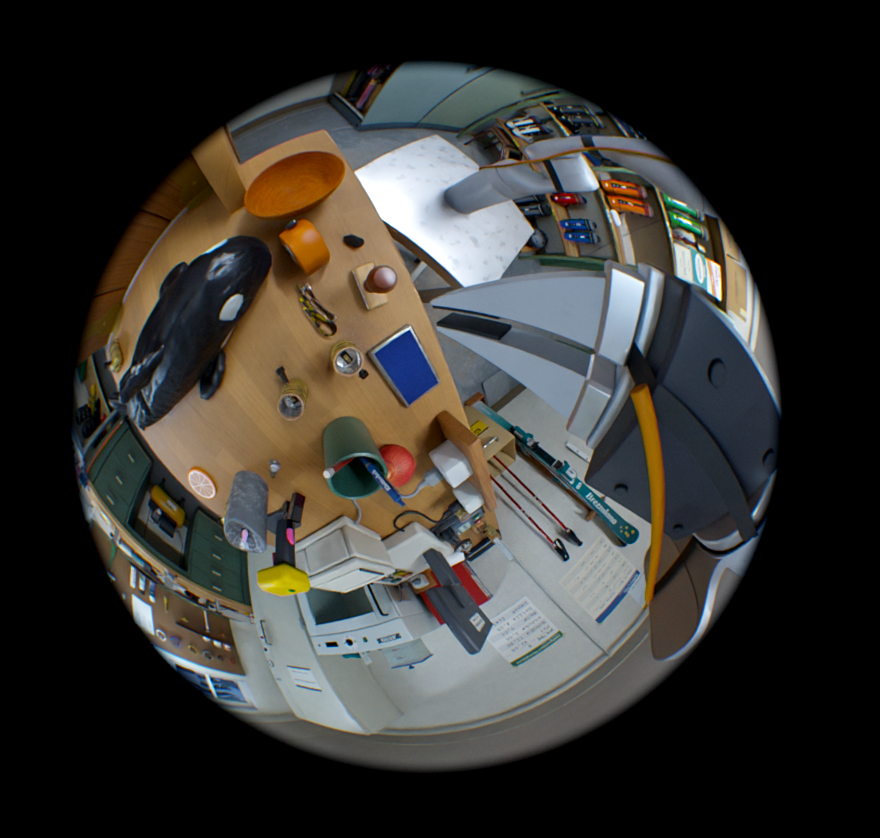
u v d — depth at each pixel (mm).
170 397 79
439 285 1143
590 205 418
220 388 169
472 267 376
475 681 315
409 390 304
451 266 357
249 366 185
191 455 159
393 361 271
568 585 634
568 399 62
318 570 283
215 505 211
